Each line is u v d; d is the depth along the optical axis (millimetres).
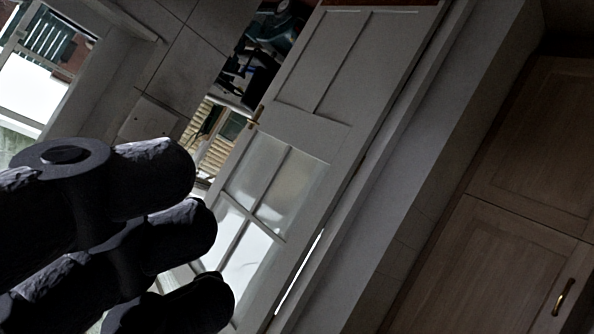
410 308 1534
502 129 1589
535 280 1303
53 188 57
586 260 1236
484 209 1505
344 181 1561
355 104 1703
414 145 1515
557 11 1543
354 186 1564
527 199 1420
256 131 2118
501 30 1472
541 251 1330
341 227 1519
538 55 1620
